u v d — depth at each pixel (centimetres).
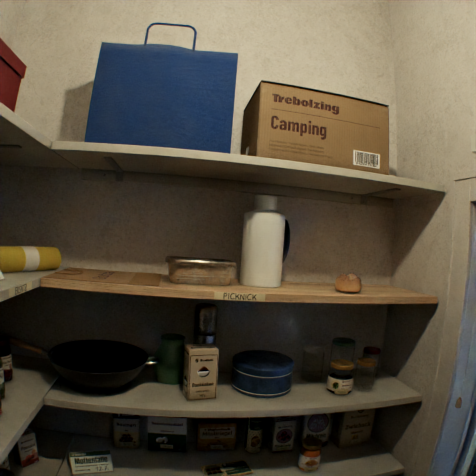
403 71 125.2
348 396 102.6
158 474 96.0
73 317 111.8
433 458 89.4
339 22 127.5
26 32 106.9
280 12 123.3
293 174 100.2
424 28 109.1
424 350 106.1
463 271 90.8
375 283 130.1
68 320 111.5
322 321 126.5
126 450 106.8
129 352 111.0
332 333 127.2
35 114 108.7
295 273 124.6
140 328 115.7
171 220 117.3
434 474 89.8
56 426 110.2
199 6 118.0
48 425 109.6
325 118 96.7
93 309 113.0
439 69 103.4
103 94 91.4
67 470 88.5
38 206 109.6
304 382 113.9
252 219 104.3
